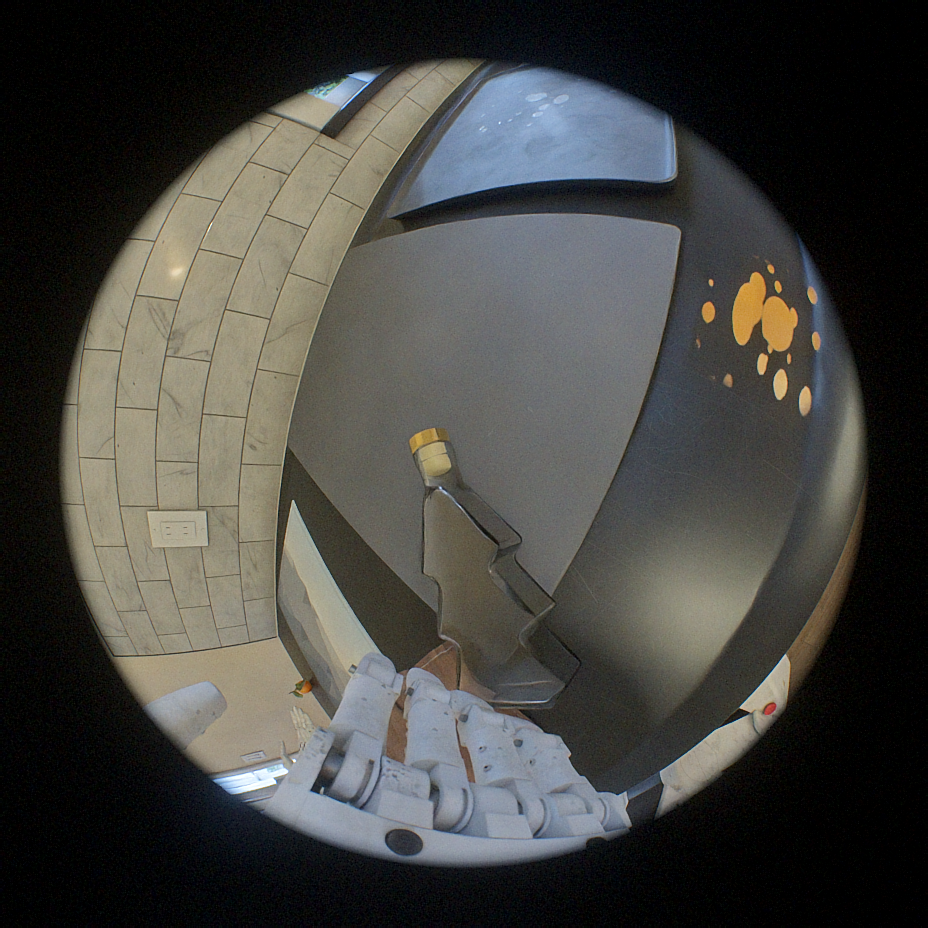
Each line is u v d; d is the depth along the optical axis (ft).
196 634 1.237
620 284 0.478
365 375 0.980
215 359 1.012
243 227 0.799
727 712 0.276
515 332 0.631
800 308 0.237
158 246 0.517
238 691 1.610
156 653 0.948
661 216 0.402
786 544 0.284
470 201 0.740
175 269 0.652
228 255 0.826
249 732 1.768
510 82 0.591
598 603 0.509
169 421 0.919
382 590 0.912
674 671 0.385
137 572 0.868
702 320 0.390
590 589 0.523
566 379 0.560
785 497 0.295
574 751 0.474
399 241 0.935
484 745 0.190
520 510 0.615
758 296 0.300
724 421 0.379
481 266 0.692
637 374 0.472
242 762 1.704
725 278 0.342
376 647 0.941
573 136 0.480
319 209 1.016
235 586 1.451
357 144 0.889
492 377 0.666
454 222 0.762
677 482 0.435
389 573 0.888
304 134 0.664
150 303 0.628
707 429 0.400
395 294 0.911
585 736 0.468
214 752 1.342
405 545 0.825
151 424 0.841
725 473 0.377
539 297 0.593
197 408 1.023
